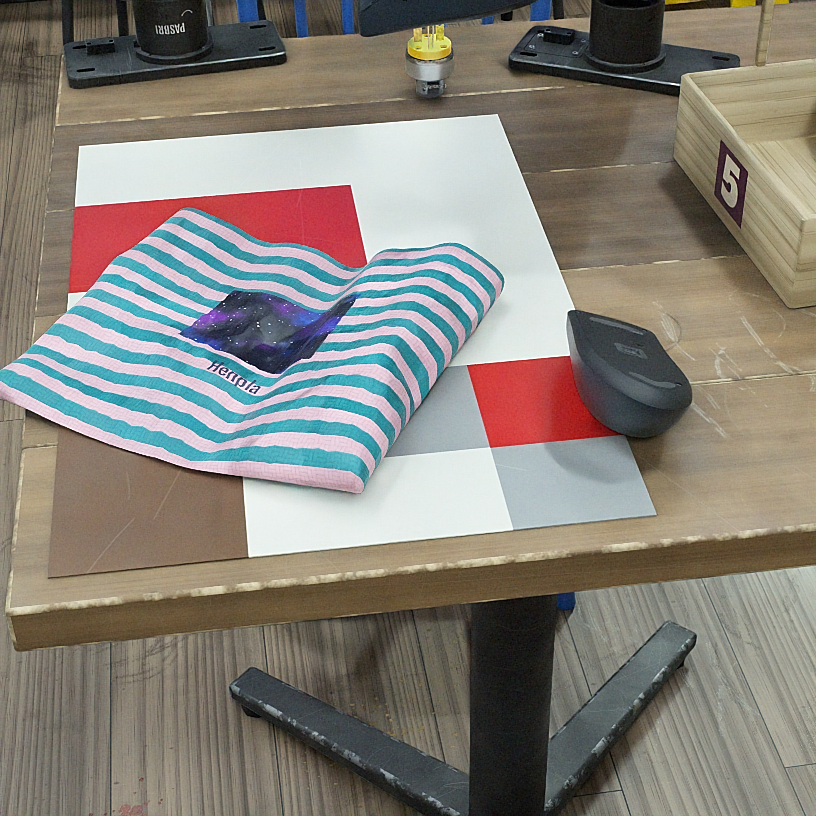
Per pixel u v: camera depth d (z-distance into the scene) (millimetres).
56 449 916
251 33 1361
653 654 1738
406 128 1232
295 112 1260
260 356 979
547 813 1548
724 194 1098
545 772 1473
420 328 940
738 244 1088
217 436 917
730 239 1094
